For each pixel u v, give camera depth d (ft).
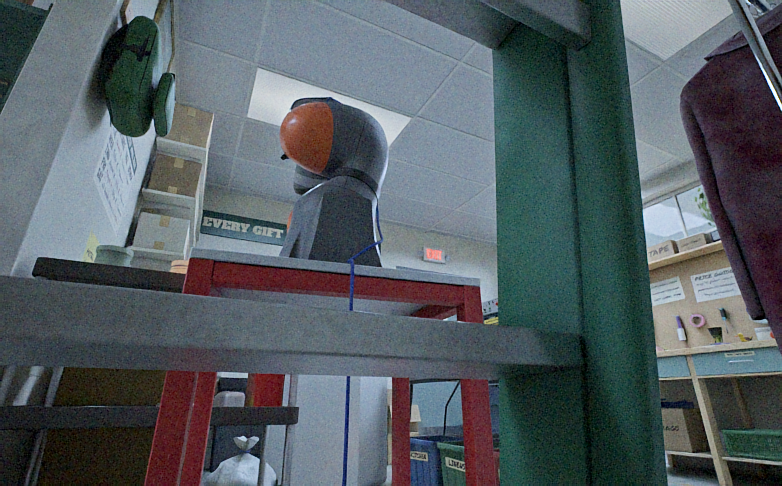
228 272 1.791
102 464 4.247
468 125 10.541
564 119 0.926
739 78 3.394
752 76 3.300
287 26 7.681
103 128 4.681
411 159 12.025
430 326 0.666
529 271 0.973
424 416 14.817
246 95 9.435
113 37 4.316
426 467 7.856
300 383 9.289
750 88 3.313
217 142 11.161
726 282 10.574
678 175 12.272
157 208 7.690
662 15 7.415
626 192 0.784
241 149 11.487
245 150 11.535
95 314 0.464
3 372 2.998
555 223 0.916
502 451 0.979
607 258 0.788
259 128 10.599
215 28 7.697
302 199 2.556
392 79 8.997
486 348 0.701
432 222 16.273
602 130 0.832
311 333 0.572
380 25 7.672
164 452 1.473
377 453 8.634
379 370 0.749
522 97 1.069
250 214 13.929
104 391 4.442
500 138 1.136
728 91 3.477
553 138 0.951
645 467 0.677
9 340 0.430
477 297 2.180
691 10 7.311
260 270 1.843
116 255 3.813
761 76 3.238
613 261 0.775
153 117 4.490
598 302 0.794
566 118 0.924
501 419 0.997
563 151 0.918
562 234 0.894
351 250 2.208
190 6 7.251
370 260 2.225
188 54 8.277
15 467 3.876
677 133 10.777
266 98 9.522
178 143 7.914
